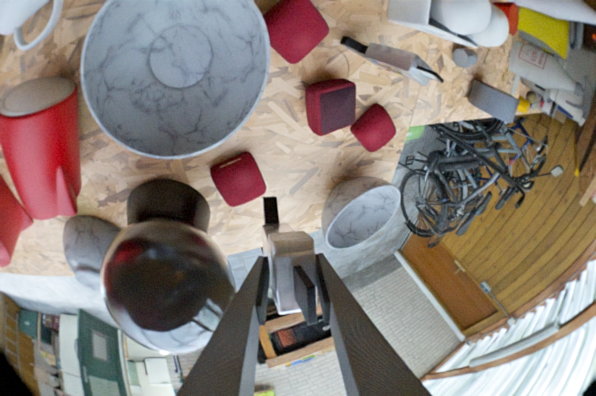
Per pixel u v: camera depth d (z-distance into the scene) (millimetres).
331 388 1840
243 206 284
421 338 2368
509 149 1243
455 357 1946
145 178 202
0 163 71
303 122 250
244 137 230
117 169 180
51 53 84
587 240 736
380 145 281
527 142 1215
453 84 324
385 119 257
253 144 239
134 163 187
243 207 285
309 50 178
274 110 227
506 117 285
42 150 74
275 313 2775
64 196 105
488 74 360
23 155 58
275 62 198
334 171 317
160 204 189
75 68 108
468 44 206
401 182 2329
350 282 3299
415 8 170
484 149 1493
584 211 823
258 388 1780
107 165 172
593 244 643
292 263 80
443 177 1714
